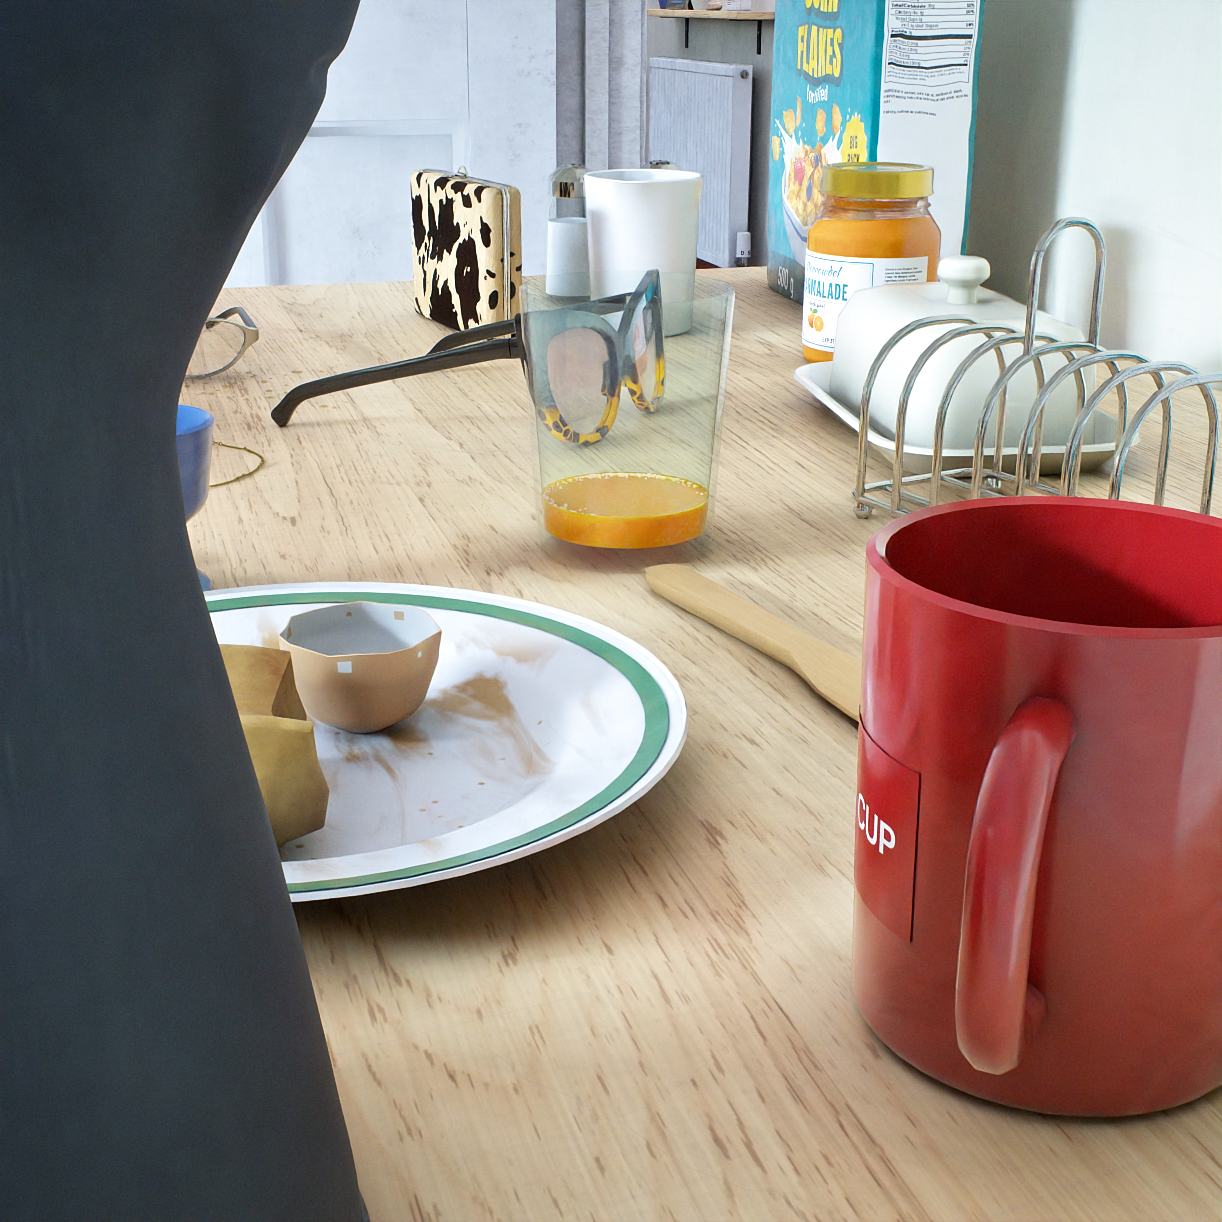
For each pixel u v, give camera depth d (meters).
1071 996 0.303
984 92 1.134
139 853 0.220
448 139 2.112
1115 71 0.990
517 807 0.402
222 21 0.188
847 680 0.503
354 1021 0.344
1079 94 1.027
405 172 2.108
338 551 0.634
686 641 0.547
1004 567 0.355
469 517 0.676
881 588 0.308
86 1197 0.215
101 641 0.215
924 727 0.303
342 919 0.382
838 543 0.646
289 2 0.190
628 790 0.401
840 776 0.453
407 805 0.424
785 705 0.498
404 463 0.753
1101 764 0.287
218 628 0.511
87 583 0.213
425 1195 0.294
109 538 0.215
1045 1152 0.306
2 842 0.207
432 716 0.476
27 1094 0.211
